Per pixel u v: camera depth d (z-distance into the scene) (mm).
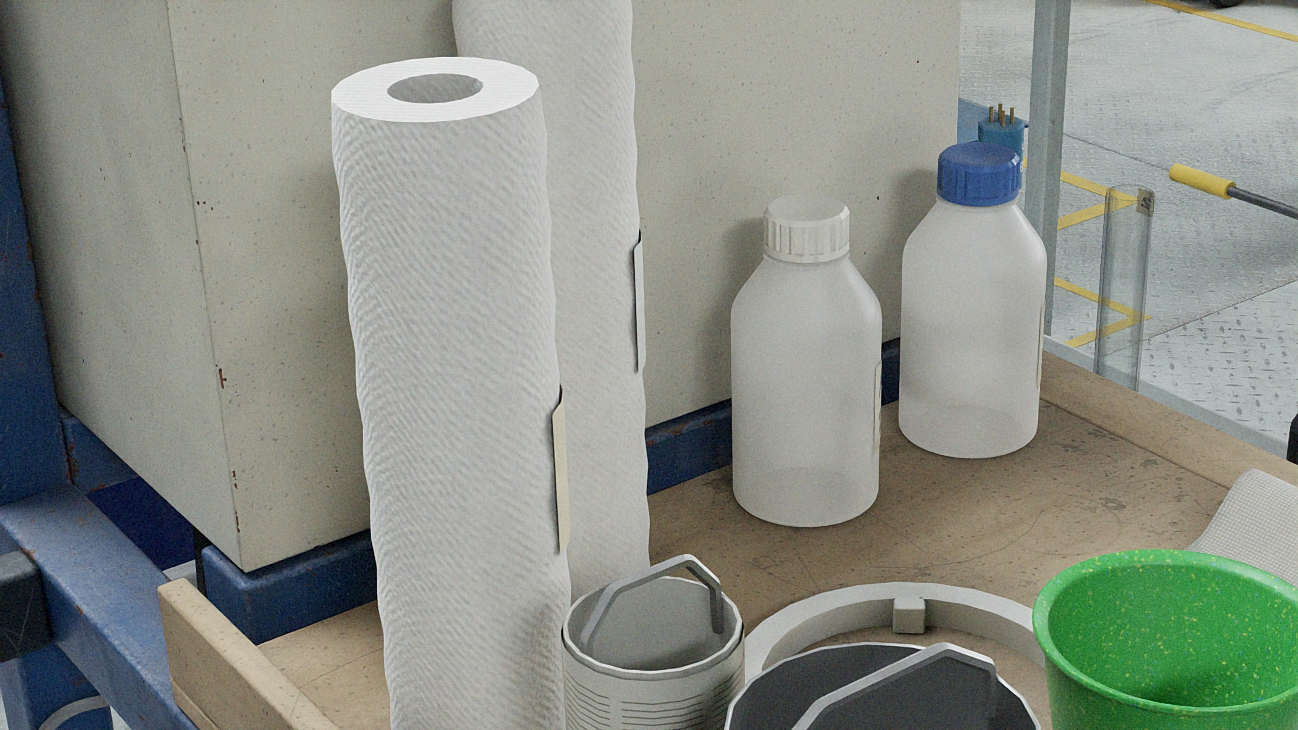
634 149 738
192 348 777
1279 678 615
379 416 619
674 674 560
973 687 549
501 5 691
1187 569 631
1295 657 607
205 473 804
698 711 568
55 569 869
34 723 971
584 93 705
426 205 581
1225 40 4814
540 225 605
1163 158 4123
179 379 798
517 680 655
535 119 592
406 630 649
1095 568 628
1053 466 901
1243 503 821
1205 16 4989
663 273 875
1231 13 5008
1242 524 817
